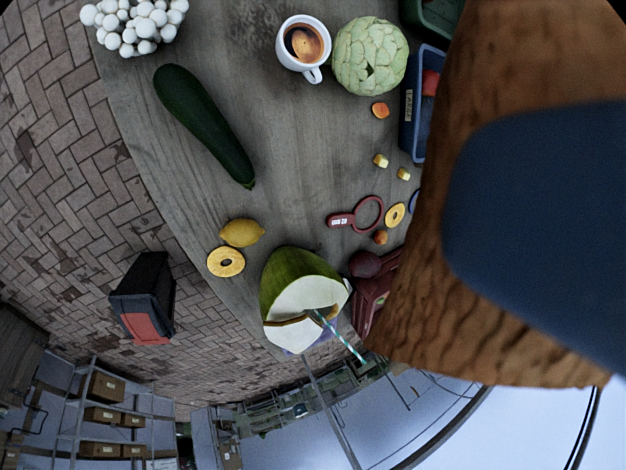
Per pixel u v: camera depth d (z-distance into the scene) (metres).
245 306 0.425
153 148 0.172
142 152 0.167
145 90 0.126
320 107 0.231
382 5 0.138
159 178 0.197
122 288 0.634
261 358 2.474
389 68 0.141
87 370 0.989
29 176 0.305
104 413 0.864
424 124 0.312
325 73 0.199
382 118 0.270
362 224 0.422
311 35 0.133
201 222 0.265
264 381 3.288
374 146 0.308
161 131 0.165
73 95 0.291
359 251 0.480
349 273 0.523
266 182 0.274
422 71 0.204
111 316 1.018
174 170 0.202
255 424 3.532
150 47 0.082
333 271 0.309
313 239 0.387
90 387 0.896
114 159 0.574
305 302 0.267
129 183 0.680
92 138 0.456
